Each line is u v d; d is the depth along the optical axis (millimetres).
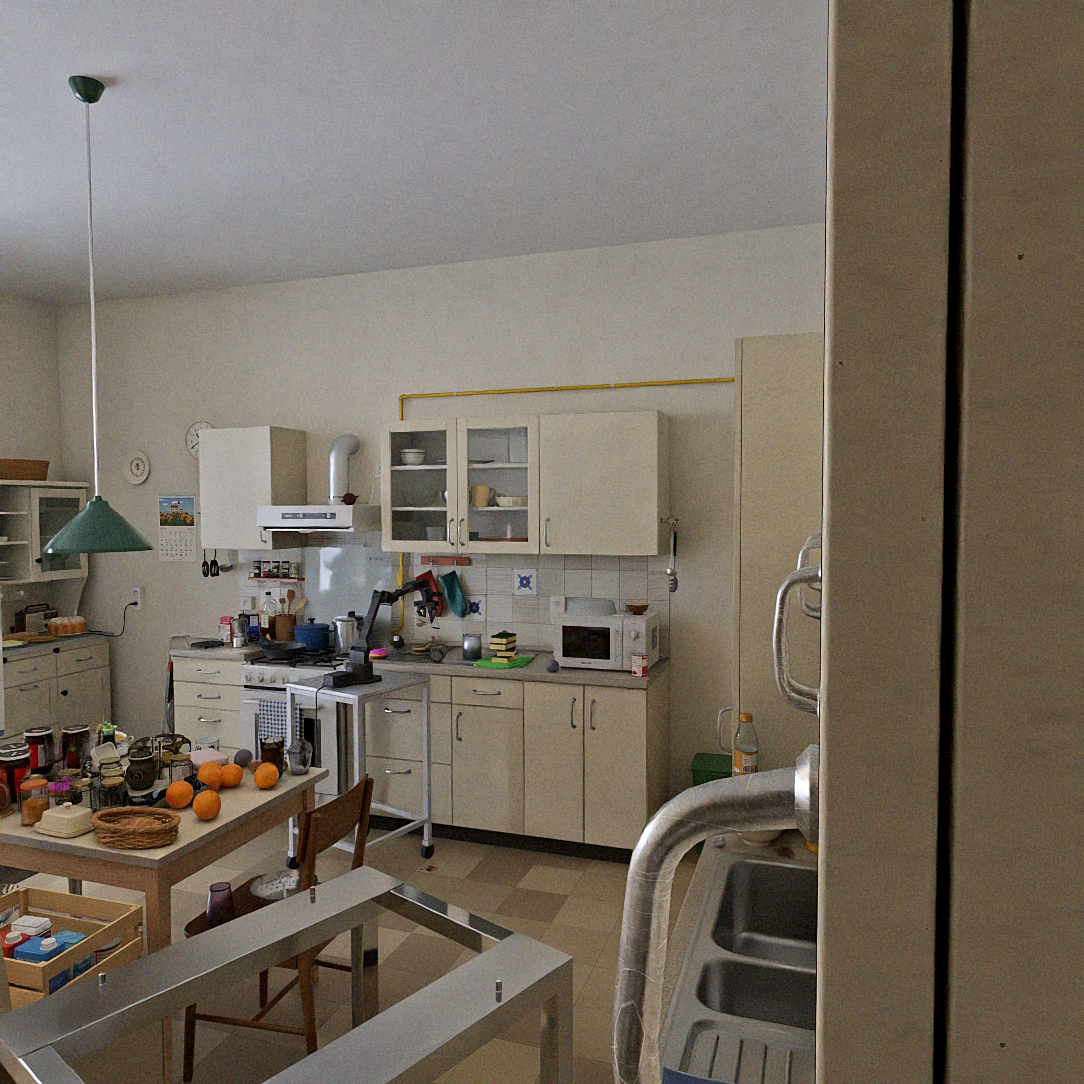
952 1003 130
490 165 3302
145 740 3083
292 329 4975
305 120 2914
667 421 4176
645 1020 190
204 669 4582
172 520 5327
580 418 4065
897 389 130
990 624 126
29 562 5061
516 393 4528
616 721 3825
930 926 132
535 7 2259
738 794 181
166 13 2281
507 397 4546
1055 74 120
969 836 128
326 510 4398
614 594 4390
